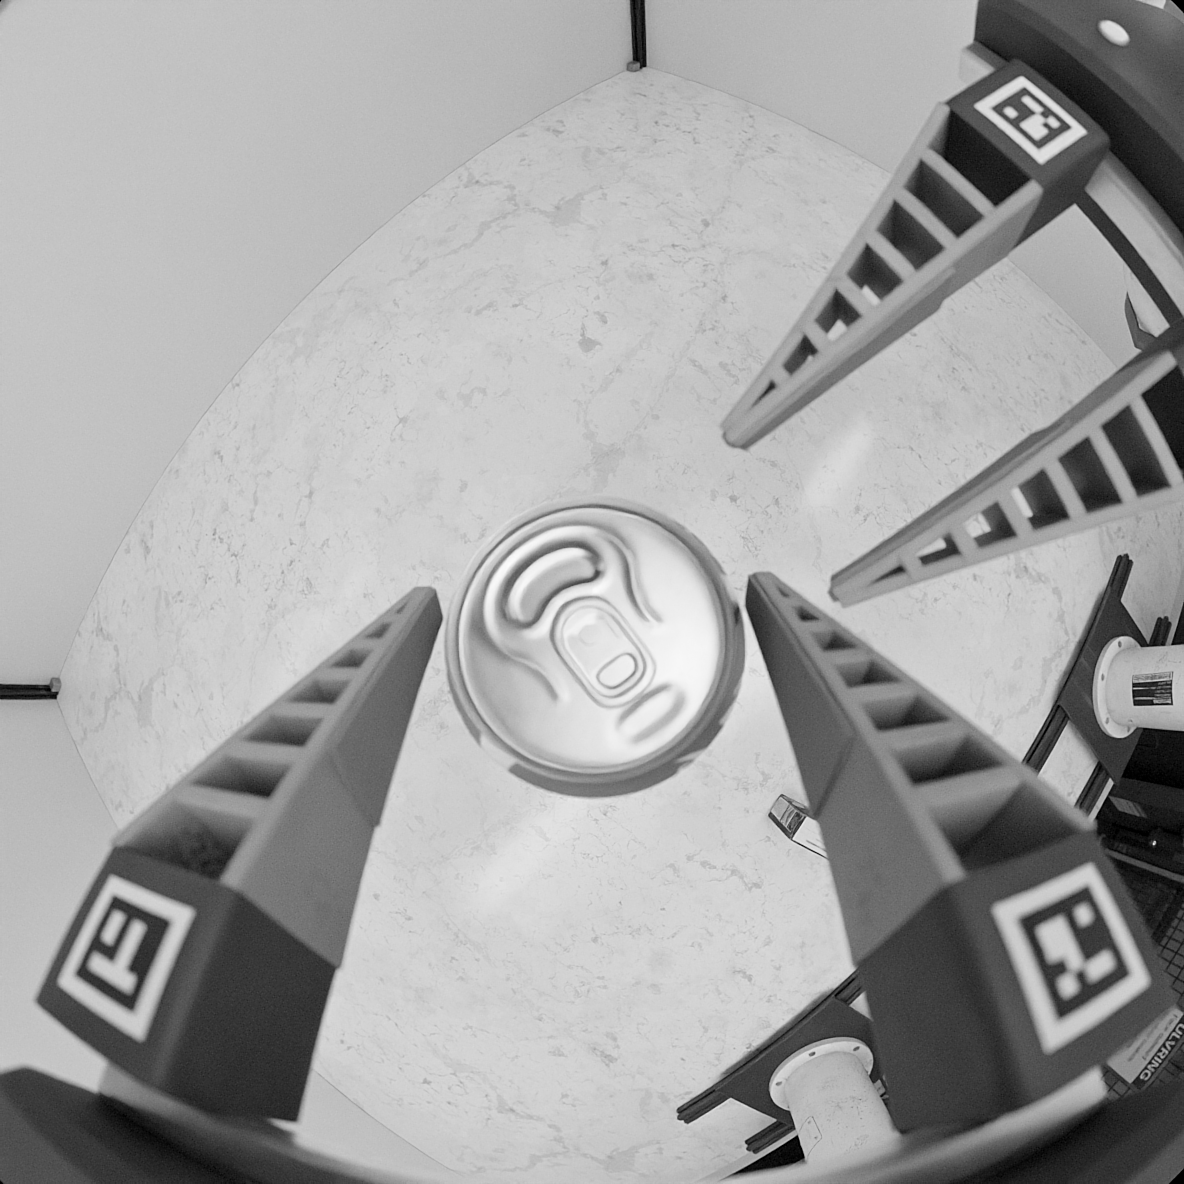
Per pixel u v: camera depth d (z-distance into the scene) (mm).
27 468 357
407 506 514
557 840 452
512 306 538
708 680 83
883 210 53
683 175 550
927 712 54
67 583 500
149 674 527
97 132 188
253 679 507
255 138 339
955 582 445
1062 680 413
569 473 501
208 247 404
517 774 90
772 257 517
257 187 394
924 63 317
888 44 324
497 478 508
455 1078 416
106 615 552
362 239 581
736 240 525
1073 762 396
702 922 426
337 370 552
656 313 518
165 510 559
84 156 196
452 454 517
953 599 443
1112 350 436
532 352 525
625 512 91
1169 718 272
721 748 450
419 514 511
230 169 348
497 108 539
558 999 426
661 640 84
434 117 487
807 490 474
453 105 488
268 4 204
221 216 387
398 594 502
